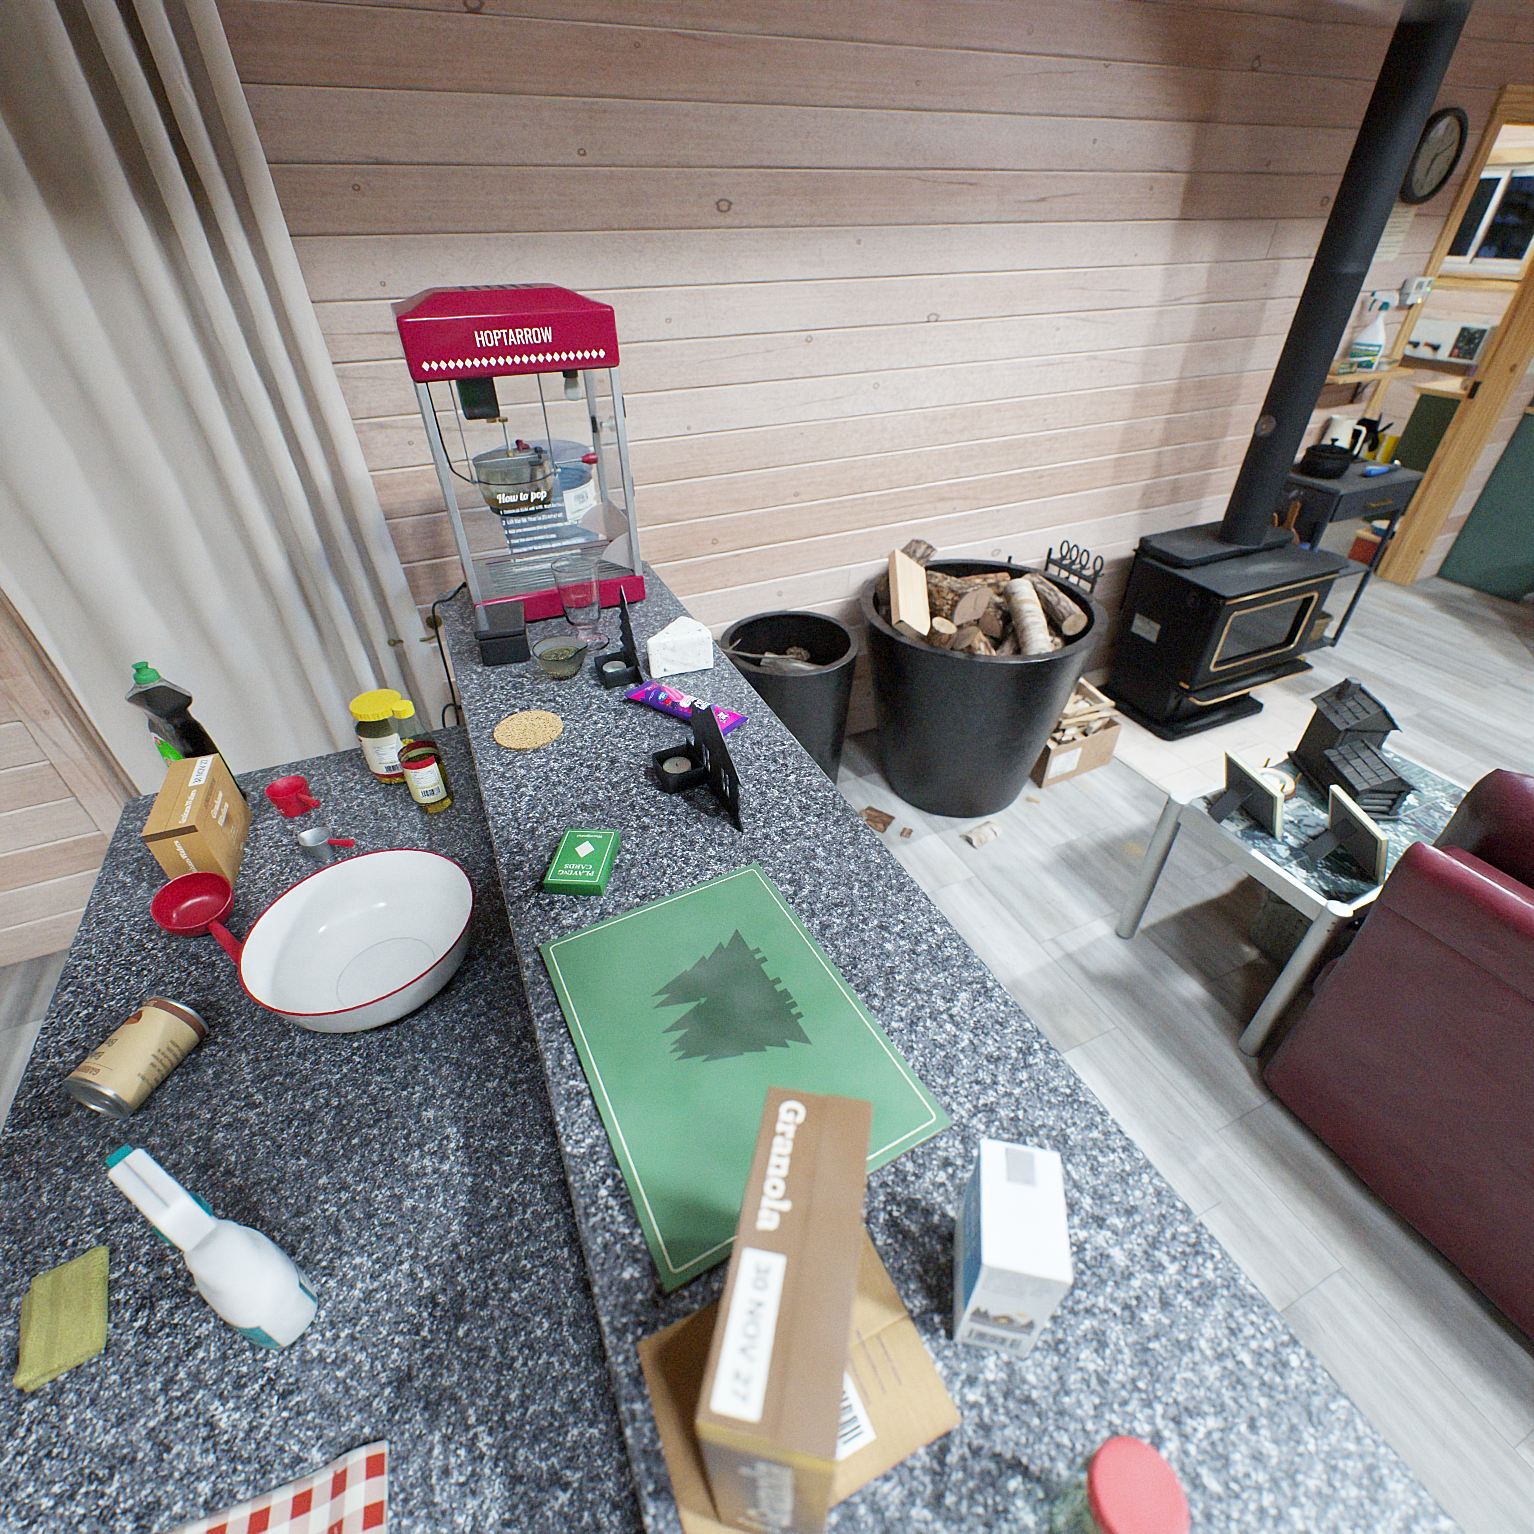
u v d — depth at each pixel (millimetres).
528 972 766
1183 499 3113
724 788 1007
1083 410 2657
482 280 1745
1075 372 2557
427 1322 692
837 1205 376
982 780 2484
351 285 1653
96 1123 845
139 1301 707
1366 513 3125
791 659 2483
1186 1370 502
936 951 784
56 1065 903
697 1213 577
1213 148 2323
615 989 743
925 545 2620
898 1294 538
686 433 2127
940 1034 706
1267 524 2742
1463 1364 1391
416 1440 626
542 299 1162
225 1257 624
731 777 911
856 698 2956
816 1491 337
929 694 2279
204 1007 967
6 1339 684
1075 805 2692
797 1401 315
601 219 1776
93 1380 659
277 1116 850
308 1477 603
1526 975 1194
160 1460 617
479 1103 861
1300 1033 1631
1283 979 1740
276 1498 592
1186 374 2762
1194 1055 1899
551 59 1589
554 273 1795
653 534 2248
